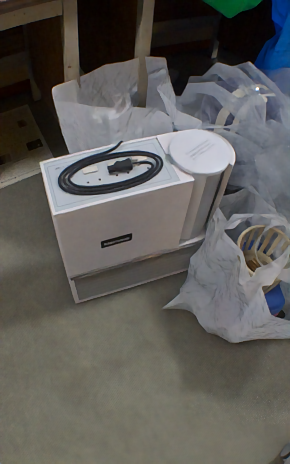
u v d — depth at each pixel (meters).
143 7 0.804
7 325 0.989
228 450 0.845
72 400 0.896
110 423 0.871
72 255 0.815
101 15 1.060
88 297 1.026
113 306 1.046
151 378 0.944
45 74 1.162
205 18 1.538
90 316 1.025
